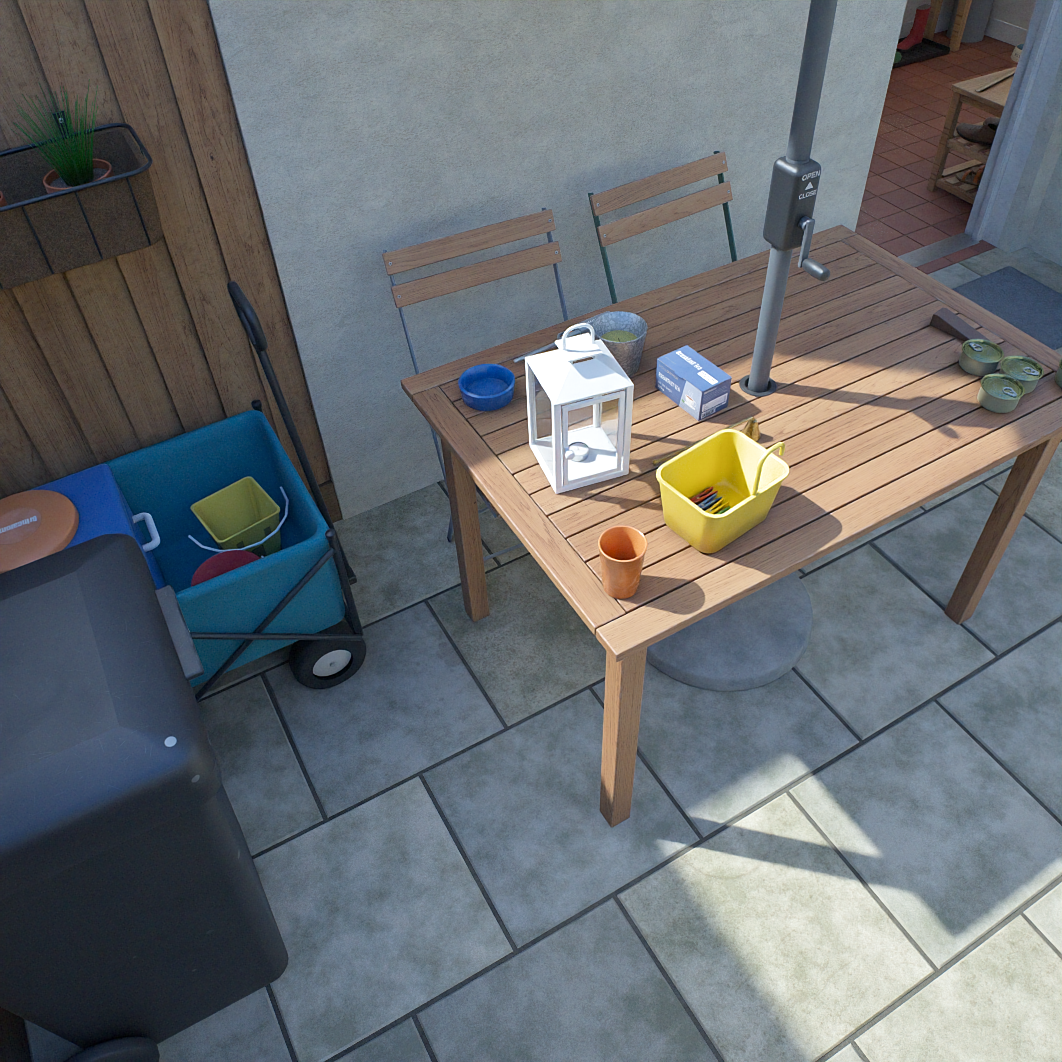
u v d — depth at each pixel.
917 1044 1.606
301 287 2.068
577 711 2.128
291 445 2.342
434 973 1.731
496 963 1.745
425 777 2.026
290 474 1.945
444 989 1.711
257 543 2.013
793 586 2.285
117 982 1.392
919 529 2.487
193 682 1.894
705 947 1.745
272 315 2.086
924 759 2.003
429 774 2.029
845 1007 1.657
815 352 1.847
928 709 2.092
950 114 3.620
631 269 2.546
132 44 1.594
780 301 1.621
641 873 1.855
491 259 2.092
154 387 2.048
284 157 1.859
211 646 1.848
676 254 2.597
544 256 2.137
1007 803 1.921
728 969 1.714
